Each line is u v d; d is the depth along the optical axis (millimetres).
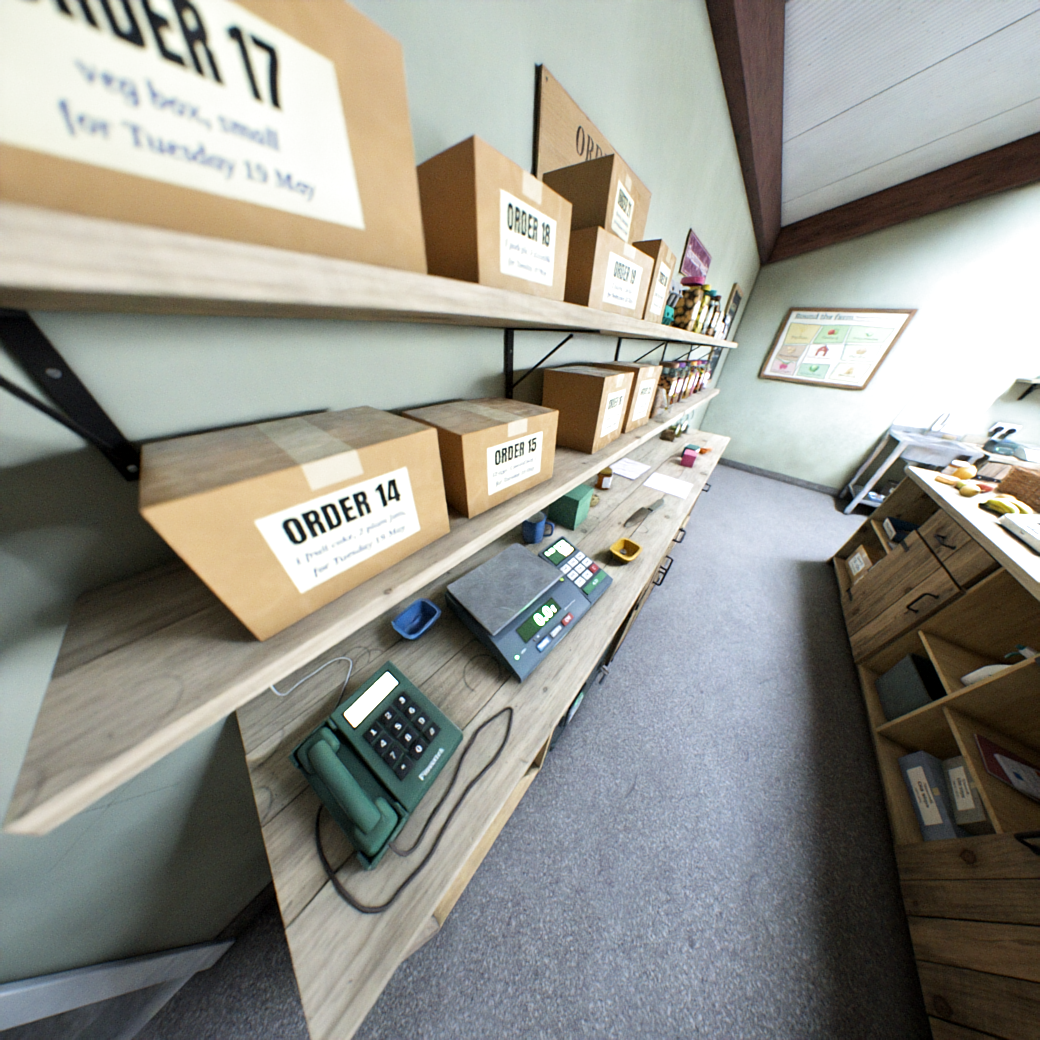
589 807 1007
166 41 120
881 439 2880
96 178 122
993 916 610
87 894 424
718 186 1256
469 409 513
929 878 747
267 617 266
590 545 951
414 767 415
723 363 3542
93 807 390
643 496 1259
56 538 282
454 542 419
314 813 389
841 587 1886
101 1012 630
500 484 495
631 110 662
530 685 561
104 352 262
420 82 357
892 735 1107
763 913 804
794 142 1580
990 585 1003
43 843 361
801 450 3374
